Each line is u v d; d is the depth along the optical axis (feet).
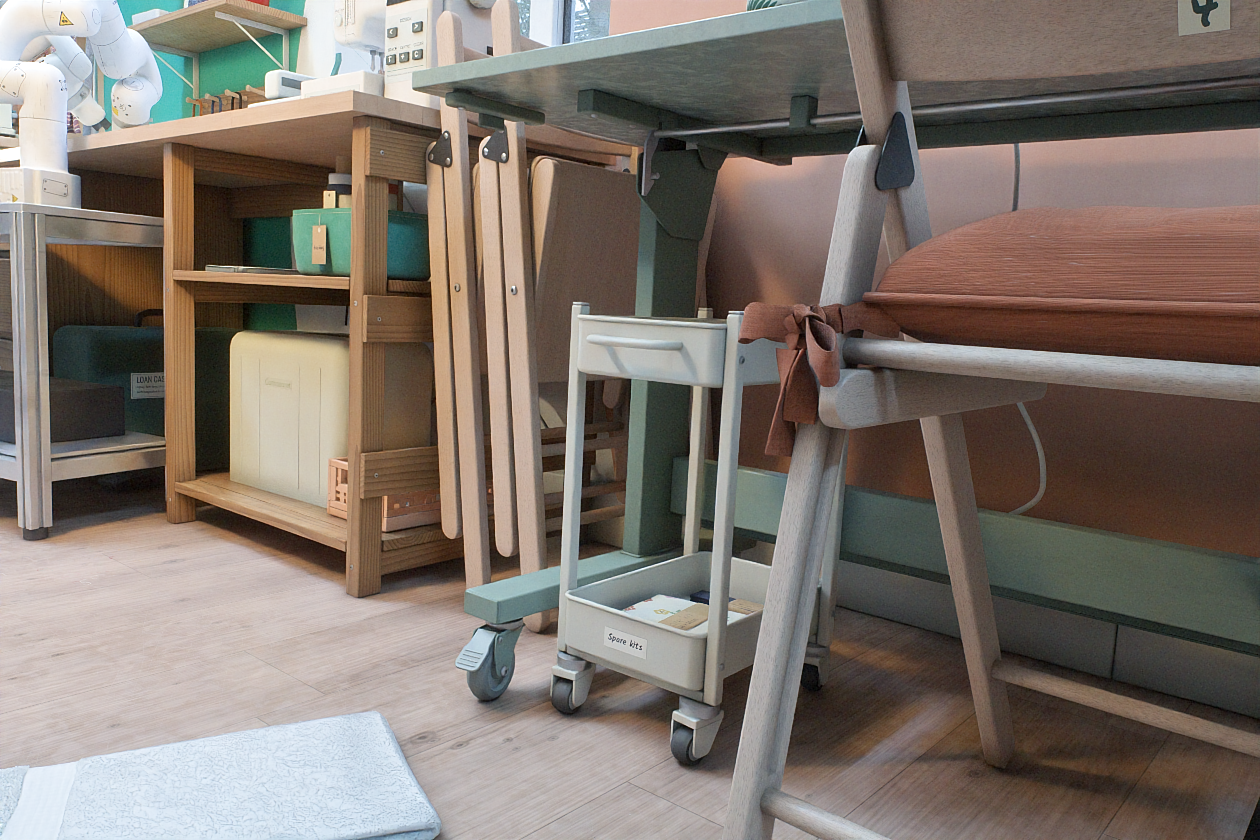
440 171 4.787
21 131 6.040
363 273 4.710
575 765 3.284
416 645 4.313
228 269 5.724
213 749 3.108
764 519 4.171
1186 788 3.342
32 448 5.584
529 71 3.373
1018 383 2.821
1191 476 4.104
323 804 2.814
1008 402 2.784
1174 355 1.833
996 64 1.957
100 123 7.283
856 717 3.787
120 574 5.113
